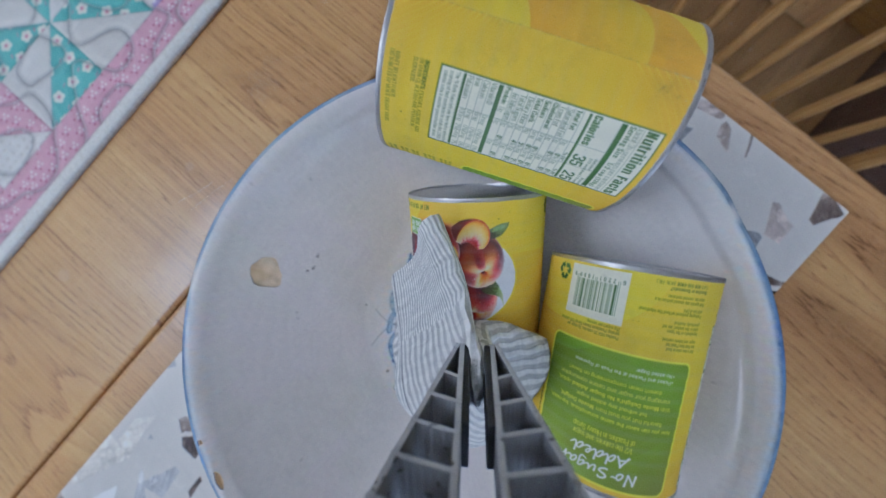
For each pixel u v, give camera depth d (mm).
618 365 129
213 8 272
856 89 359
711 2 989
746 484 151
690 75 94
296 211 189
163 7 275
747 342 158
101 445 271
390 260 231
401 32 96
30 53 281
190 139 275
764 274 151
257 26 274
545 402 152
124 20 277
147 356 272
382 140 130
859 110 854
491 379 89
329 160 183
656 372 125
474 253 143
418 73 101
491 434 75
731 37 982
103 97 276
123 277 275
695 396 132
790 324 241
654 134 99
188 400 167
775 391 150
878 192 240
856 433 237
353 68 268
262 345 192
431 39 96
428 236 128
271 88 271
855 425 237
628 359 127
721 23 985
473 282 147
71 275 278
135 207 276
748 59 978
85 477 271
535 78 97
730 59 981
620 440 129
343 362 220
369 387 225
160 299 273
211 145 273
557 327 150
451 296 115
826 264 241
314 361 210
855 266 240
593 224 196
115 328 275
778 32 974
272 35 273
